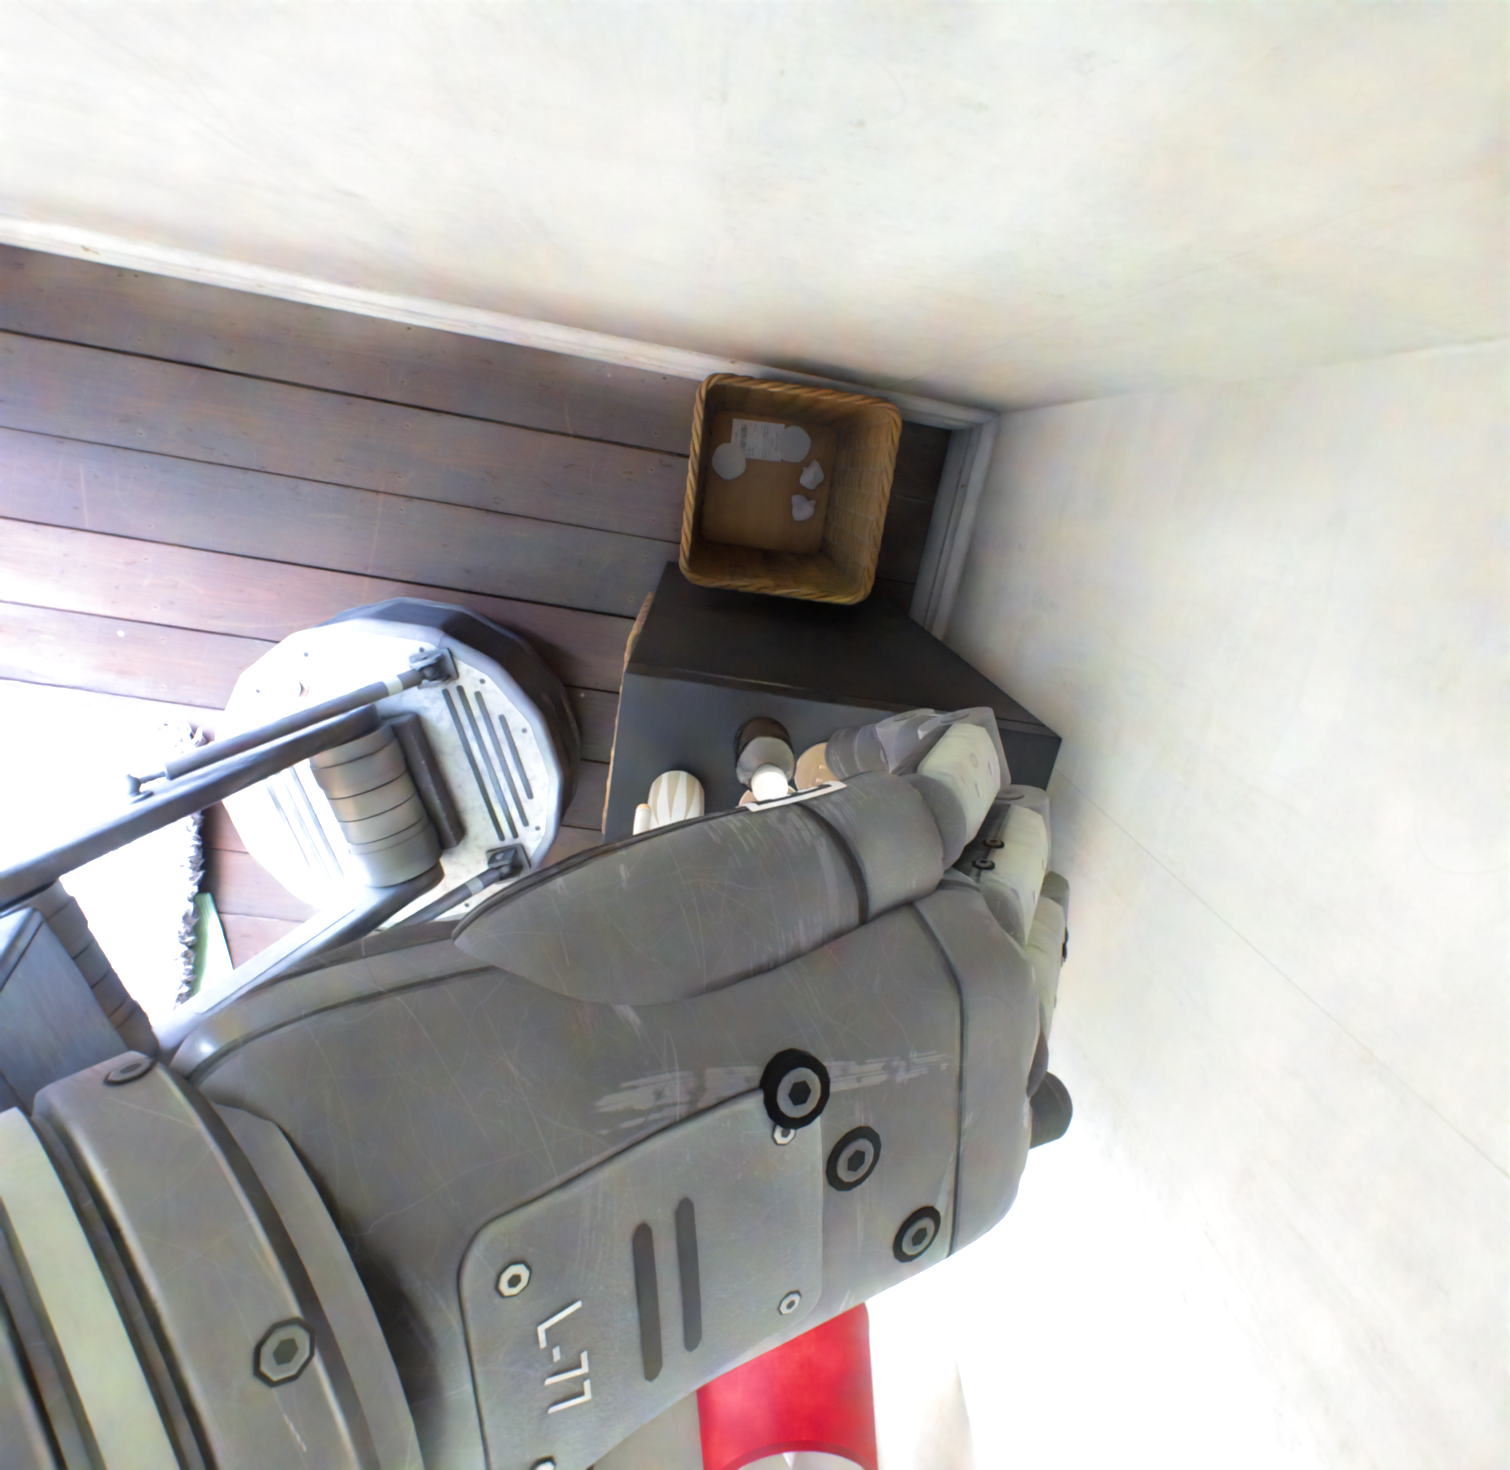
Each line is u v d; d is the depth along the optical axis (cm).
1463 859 41.9
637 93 33.1
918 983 10.1
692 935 9.1
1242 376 64.5
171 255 106.2
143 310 121.9
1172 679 68.6
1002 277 49.5
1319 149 27.5
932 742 13.1
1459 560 44.4
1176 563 70.4
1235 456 64.6
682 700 68.3
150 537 133.0
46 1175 6.2
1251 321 49.0
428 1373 7.3
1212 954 59.2
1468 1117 39.8
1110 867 73.9
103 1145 6.4
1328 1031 48.5
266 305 122.7
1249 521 61.9
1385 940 45.6
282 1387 5.8
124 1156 6.4
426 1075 7.7
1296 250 36.7
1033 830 14.4
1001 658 105.8
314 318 123.7
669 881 9.3
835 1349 80.4
